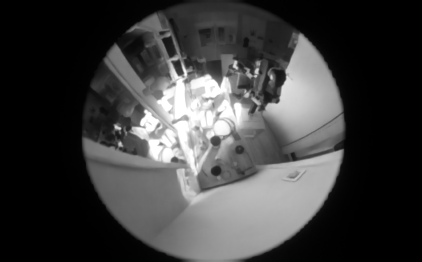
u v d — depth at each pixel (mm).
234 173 520
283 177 215
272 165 456
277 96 461
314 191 52
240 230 77
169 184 223
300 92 528
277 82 350
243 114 1043
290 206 73
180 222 128
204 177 531
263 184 273
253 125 965
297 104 637
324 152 347
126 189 72
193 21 1265
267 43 2172
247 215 121
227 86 802
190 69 1096
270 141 1283
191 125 742
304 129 611
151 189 139
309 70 281
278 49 1887
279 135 1158
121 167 84
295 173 167
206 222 130
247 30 1800
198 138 675
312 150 552
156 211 108
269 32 1494
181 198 244
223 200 263
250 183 362
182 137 520
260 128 934
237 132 657
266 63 358
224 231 85
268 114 1334
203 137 674
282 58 2052
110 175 52
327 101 218
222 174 521
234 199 244
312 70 247
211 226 110
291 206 71
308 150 627
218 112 708
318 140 407
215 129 694
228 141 633
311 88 360
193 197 339
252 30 1749
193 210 210
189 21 1223
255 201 173
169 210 150
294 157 893
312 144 500
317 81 252
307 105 490
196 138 677
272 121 1273
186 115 344
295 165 225
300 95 545
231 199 252
